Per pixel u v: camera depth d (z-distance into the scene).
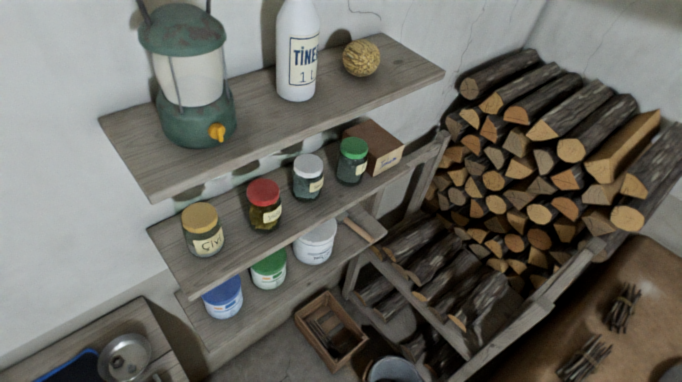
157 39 0.474
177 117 0.553
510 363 1.559
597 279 1.455
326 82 0.770
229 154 0.599
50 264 0.753
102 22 0.546
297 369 1.721
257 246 0.855
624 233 1.285
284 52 0.642
